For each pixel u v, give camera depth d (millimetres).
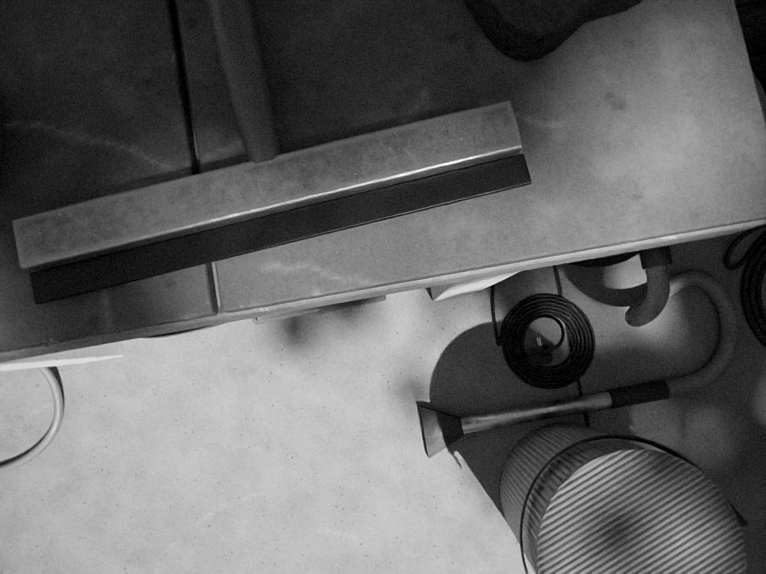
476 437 1118
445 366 1132
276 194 252
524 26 249
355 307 1143
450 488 1108
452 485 1108
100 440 1114
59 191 268
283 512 1101
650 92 275
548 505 782
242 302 263
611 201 269
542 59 276
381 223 267
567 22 249
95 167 270
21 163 270
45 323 262
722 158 271
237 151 271
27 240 249
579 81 275
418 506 1104
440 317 1142
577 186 270
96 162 270
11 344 261
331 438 1116
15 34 276
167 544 1094
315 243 266
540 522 782
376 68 275
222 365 1130
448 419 1091
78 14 278
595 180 270
